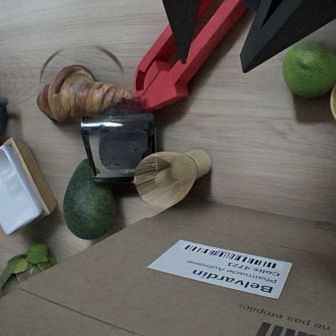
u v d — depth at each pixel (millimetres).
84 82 513
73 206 506
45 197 585
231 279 304
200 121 488
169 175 446
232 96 465
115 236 374
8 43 604
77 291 274
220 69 466
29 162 594
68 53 557
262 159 463
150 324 242
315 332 239
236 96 463
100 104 503
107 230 529
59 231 621
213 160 490
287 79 389
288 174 452
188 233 392
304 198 449
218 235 391
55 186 608
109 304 261
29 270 570
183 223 419
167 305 265
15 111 620
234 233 399
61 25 554
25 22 583
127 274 304
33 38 580
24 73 599
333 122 421
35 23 574
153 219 424
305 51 370
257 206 475
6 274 571
